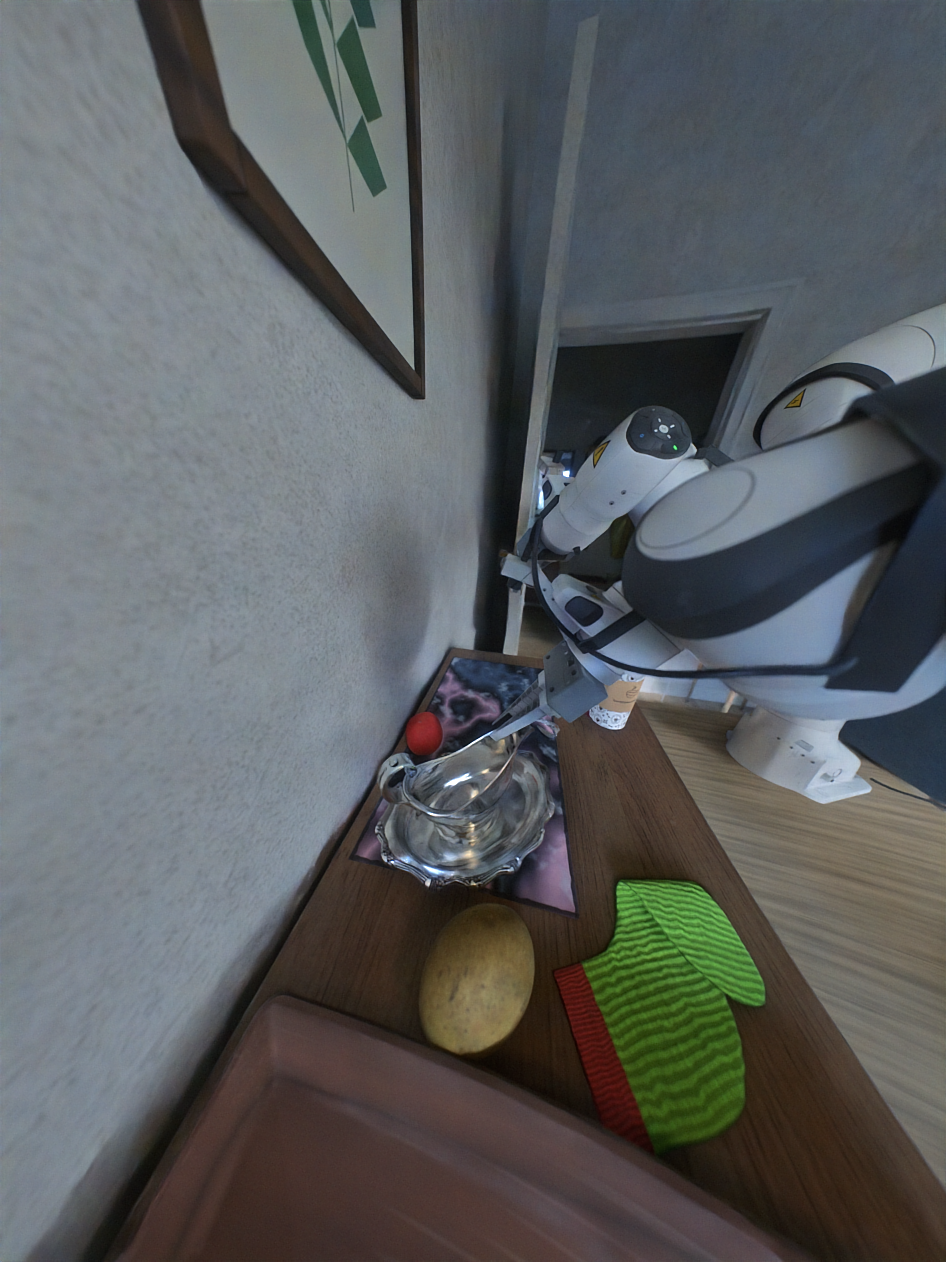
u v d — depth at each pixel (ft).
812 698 0.581
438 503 1.954
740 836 1.787
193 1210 0.580
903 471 0.364
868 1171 0.700
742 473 0.473
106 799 0.490
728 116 4.454
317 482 0.840
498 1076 0.626
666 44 4.386
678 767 2.221
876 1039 1.207
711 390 10.022
